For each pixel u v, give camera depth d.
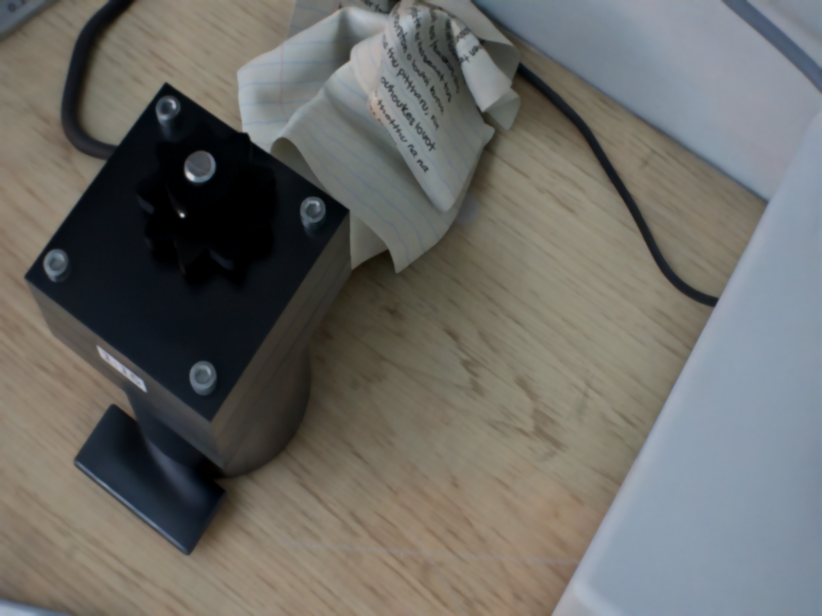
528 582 0.525
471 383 0.553
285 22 0.611
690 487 0.405
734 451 0.410
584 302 0.567
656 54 0.565
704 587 0.394
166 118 0.452
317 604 0.519
